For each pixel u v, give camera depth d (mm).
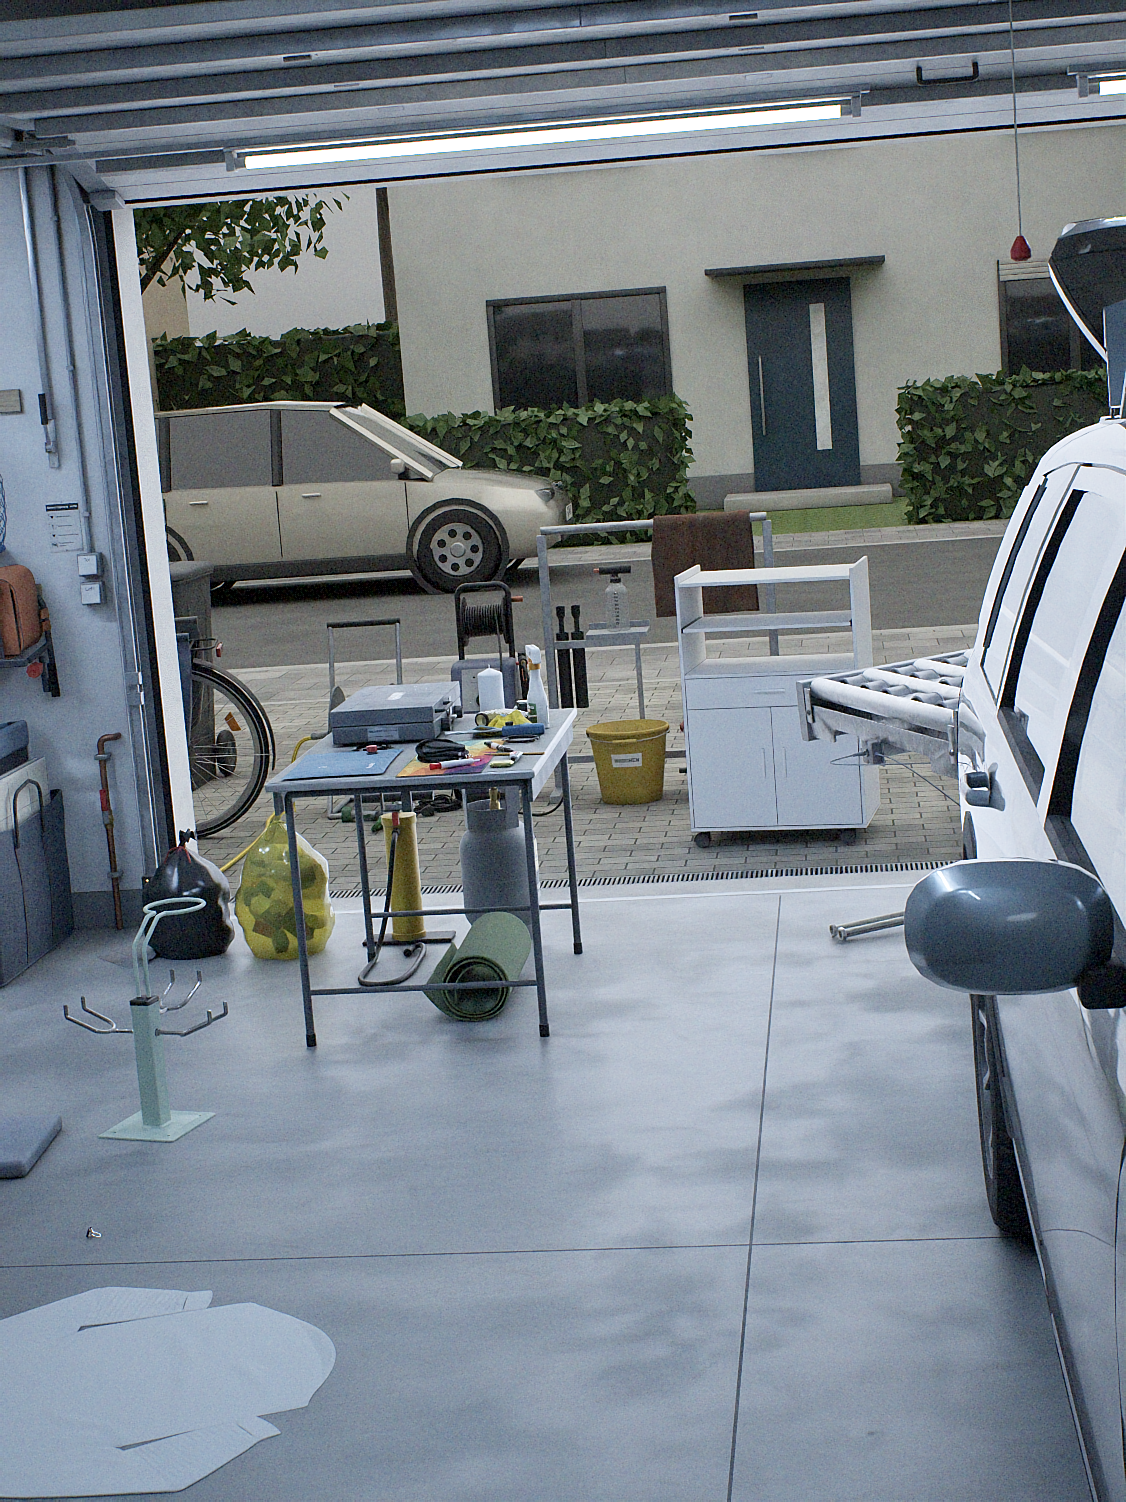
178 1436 3888
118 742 7523
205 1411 3977
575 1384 3973
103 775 7499
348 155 5757
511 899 6961
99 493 7393
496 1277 4464
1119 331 4590
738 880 7622
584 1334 4174
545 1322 4239
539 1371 4035
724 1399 3874
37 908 7234
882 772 9311
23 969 7110
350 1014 6376
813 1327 4130
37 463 7398
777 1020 6016
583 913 7331
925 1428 3718
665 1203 4785
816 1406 3824
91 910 7628
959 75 6492
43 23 4907
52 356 7336
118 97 5719
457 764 5940
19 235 7283
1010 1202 4263
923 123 6813
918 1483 3542
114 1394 4072
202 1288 4520
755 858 7929
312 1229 4789
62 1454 3856
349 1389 4021
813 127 6811
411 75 5634
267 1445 3833
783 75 6448
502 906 6851
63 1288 4573
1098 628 3064
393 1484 3666
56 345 7329
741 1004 6187
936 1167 4874
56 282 7295
